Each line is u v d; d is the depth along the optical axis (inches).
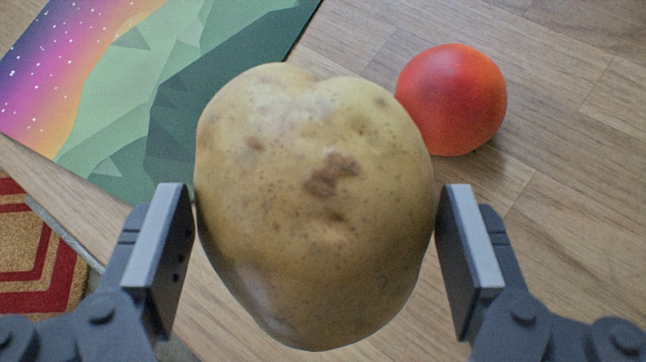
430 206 5.51
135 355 3.87
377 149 5.04
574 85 10.80
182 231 5.43
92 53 14.12
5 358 3.85
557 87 10.87
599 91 10.63
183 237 5.47
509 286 4.63
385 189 4.96
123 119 12.98
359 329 5.45
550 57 11.17
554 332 4.27
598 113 10.46
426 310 9.71
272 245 4.87
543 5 11.71
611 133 10.24
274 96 5.28
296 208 4.81
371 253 4.96
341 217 4.86
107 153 12.67
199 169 5.49
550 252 9.63
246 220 4.92
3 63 14.73
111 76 13.64
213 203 5.18
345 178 4.85
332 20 12.88
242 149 5.02
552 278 9.44
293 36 12.82
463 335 4.91
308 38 12.83
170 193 5.32
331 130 4.98
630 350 3.89
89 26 14.56
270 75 5.59
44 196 12.72
